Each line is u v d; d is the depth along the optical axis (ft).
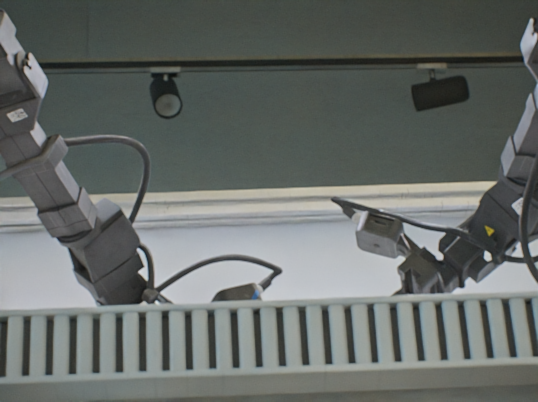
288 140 15.699
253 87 16.007
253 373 2.625
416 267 4.889
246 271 7.429
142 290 4.991
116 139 4.750
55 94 15.850
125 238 4.858
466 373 2.668
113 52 16.148
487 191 5.024
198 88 15.969
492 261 5.046
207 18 16.427
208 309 2.688
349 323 2.690
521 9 16.682
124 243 4.863
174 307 2.685
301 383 2.672
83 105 15.798
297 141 15.698
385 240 5.177
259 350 2.661
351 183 15.477
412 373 2.656
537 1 16.747
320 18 16.496
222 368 2.632
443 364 2.640
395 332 2.683
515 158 4.814
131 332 2.663
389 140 15.756
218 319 2.678
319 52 16.271
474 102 16.041
